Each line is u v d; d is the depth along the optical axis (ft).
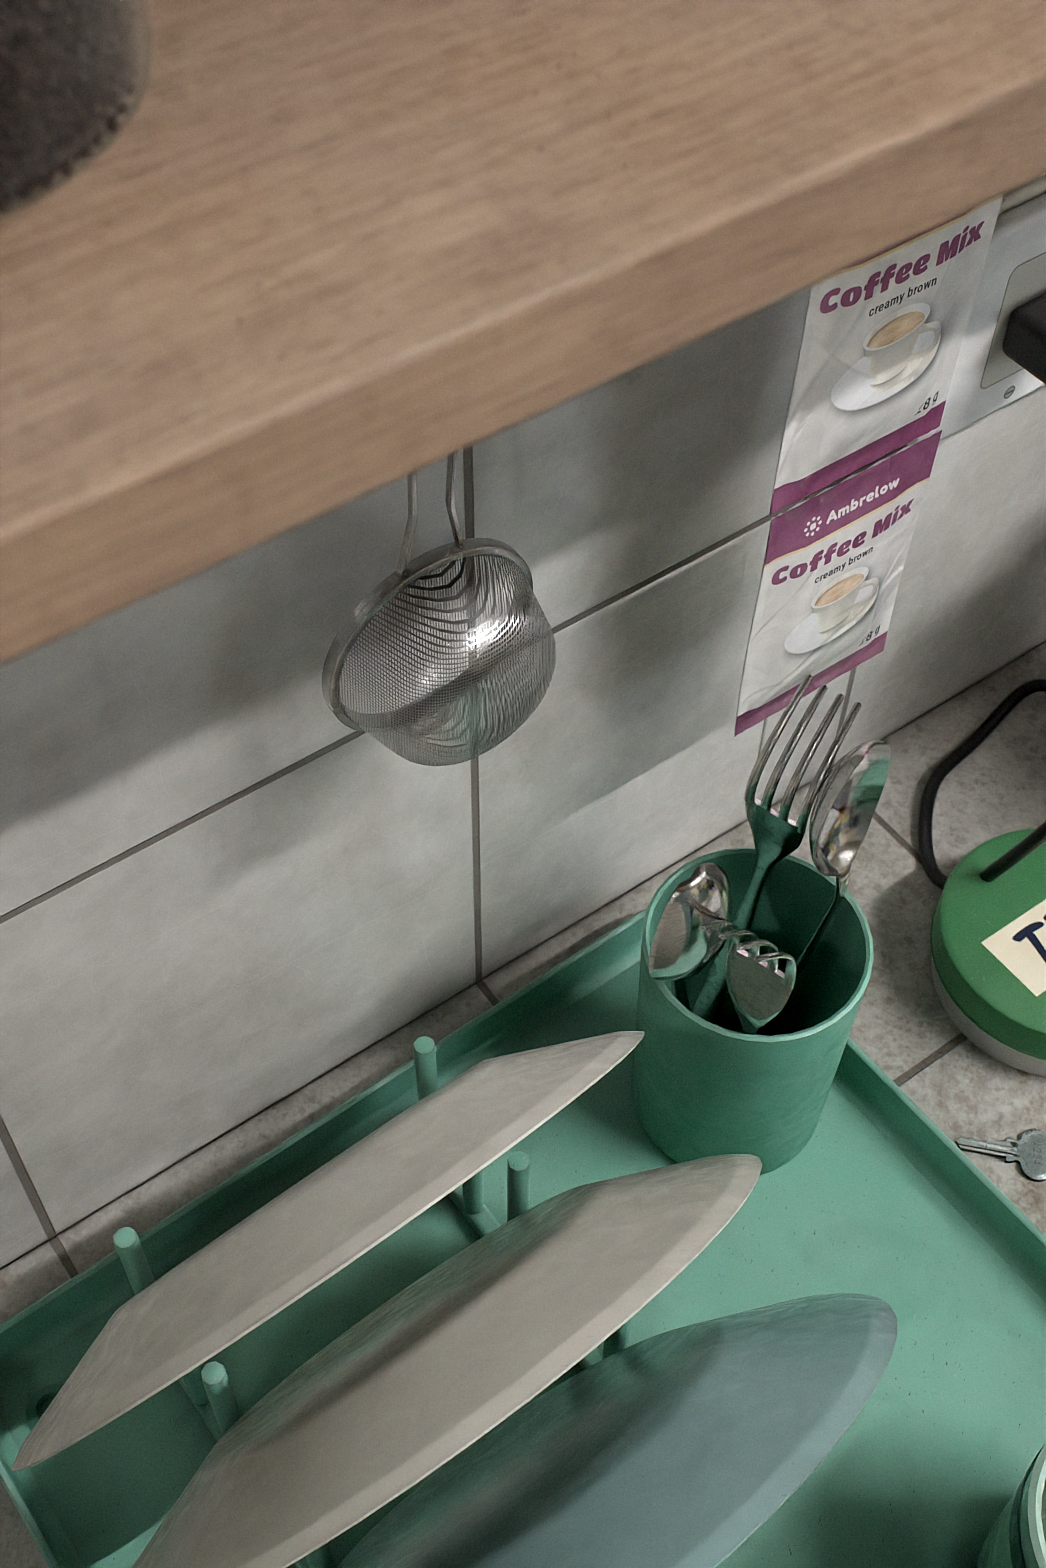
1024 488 2.512
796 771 2.009
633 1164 2.323
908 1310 2.207
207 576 1.642
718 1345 1.687
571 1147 2.337
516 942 2.507
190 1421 2.117
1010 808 2.717
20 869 1.760
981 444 2.353
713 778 2.535
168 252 0.692
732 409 1.963
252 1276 1.582
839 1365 1.575
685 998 2.088
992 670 2.873
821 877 2.148
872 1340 1.616
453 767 2.107
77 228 0.701
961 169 0.783
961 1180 2.280
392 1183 1.603
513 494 1.831
